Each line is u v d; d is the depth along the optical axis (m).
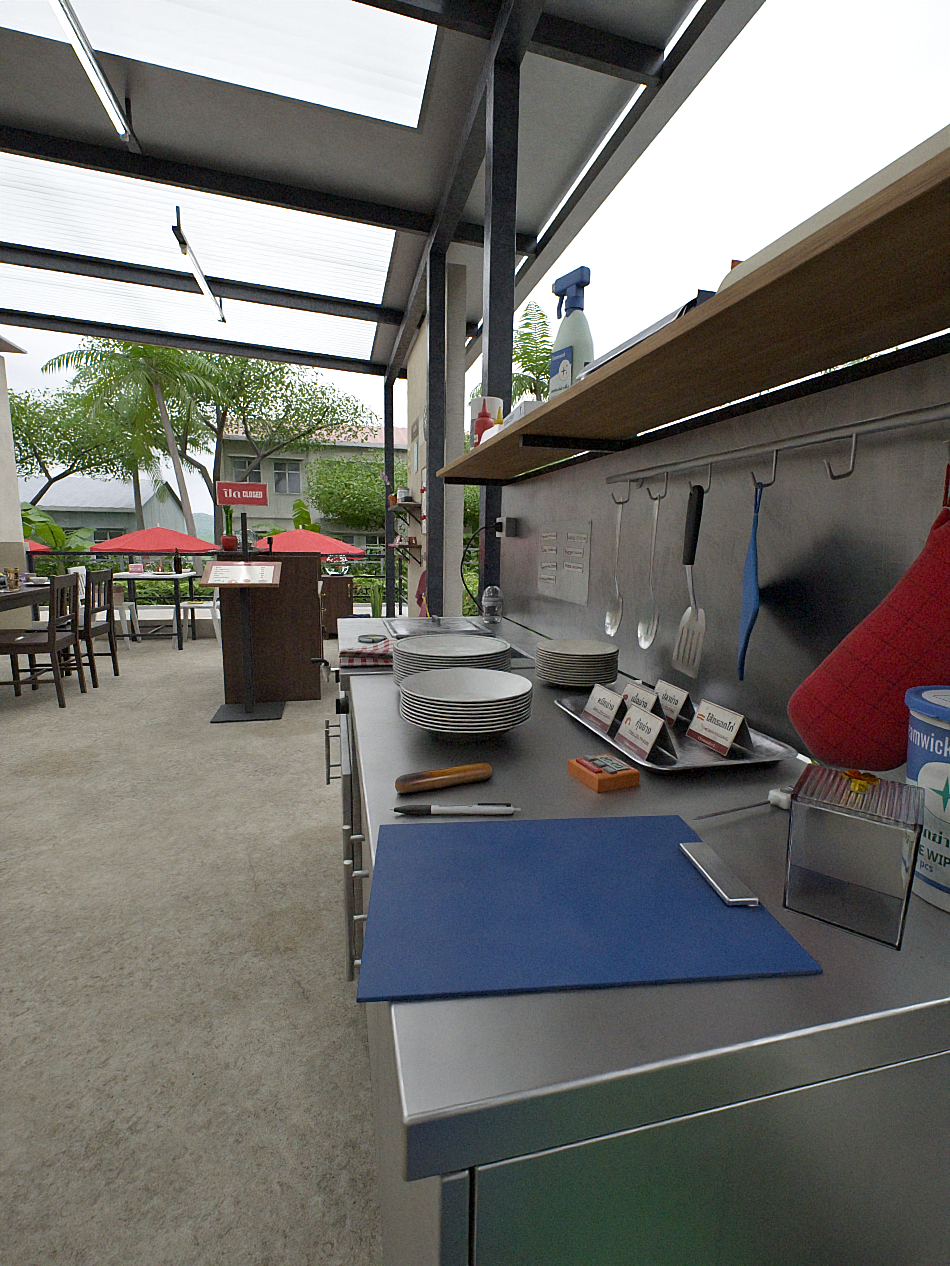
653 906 0.470
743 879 0.517
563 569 1.635
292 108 2.667
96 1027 1.374
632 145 2.589
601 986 0.388
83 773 2.824
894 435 0.667
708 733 0.853
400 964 0.401
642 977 0.393
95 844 2.182
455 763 0.773
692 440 1.040
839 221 0.437
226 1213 1.002
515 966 0.401
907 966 0.413
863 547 0.709
